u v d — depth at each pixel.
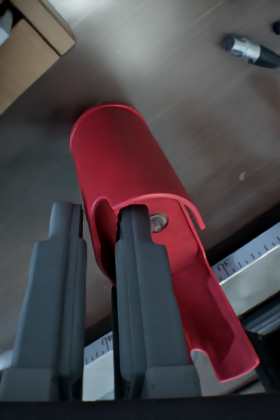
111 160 0.133
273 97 0.193
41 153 0.177
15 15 0.129
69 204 0.133
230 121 0.195
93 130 0.154
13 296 0.233
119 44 0.156
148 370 0.084
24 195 0.189
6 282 0.224
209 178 0.216
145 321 0.096
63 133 0.174
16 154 0.174
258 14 0.163
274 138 0.210
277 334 0.324
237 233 0.253
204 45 0.166
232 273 0.235
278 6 0.162
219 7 0.156
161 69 0.167
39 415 0.065
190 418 0.068
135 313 0.099
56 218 0.126
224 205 0.233
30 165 0.180
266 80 0.185
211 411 0.069
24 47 0.120
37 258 0.110
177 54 0.165
